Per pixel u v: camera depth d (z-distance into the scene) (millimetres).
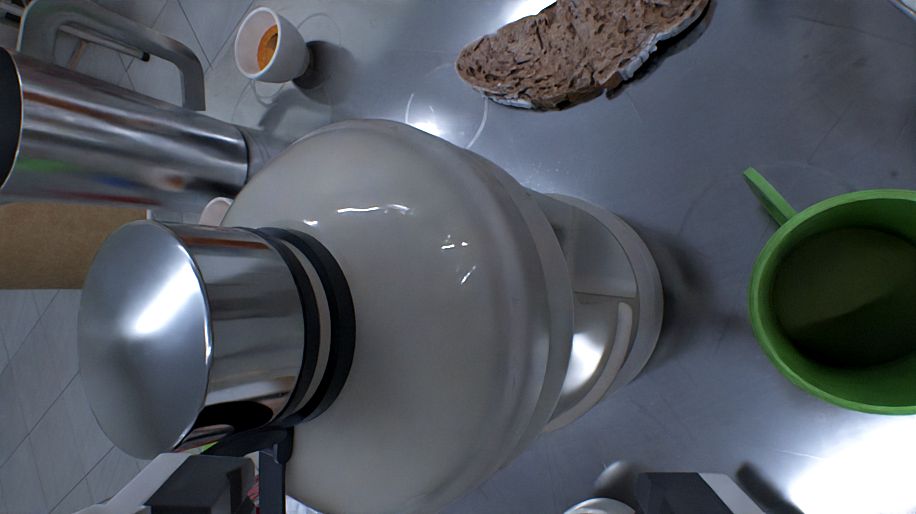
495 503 390
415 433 139
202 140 498
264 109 531
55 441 2400
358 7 468
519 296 142
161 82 1992
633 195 342
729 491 86
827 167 287
